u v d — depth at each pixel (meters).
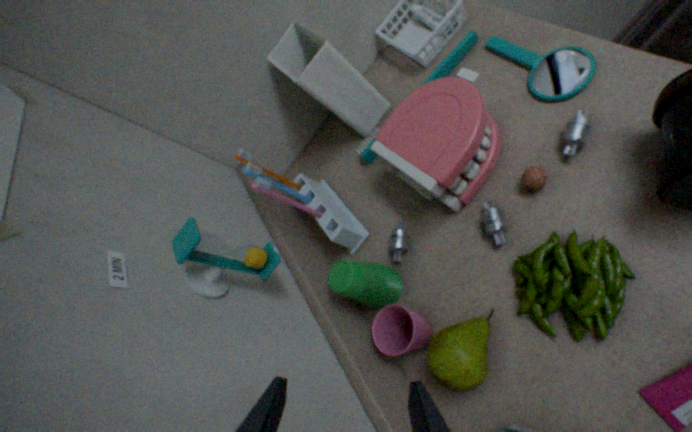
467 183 0.520
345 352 0.450
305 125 0.782
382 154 0.535
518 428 0.395
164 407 0.264
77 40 0.509
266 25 0.623
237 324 0.383
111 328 0.285
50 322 0.259
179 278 0.379
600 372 0.385
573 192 0.461
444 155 0.473
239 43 0.617
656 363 0.364
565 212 0.458
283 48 0.650
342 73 0.598
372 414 0.403
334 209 0.636
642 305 0.385
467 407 0.446
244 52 0.629
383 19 0.736
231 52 0.618
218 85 0.638
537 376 0.416
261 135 0.739
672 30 1.320
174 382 0.284
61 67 0.516
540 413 0.403
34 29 0.483
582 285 0.399
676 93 0.353
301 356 0.413
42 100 0.478
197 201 0.535
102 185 0.417
